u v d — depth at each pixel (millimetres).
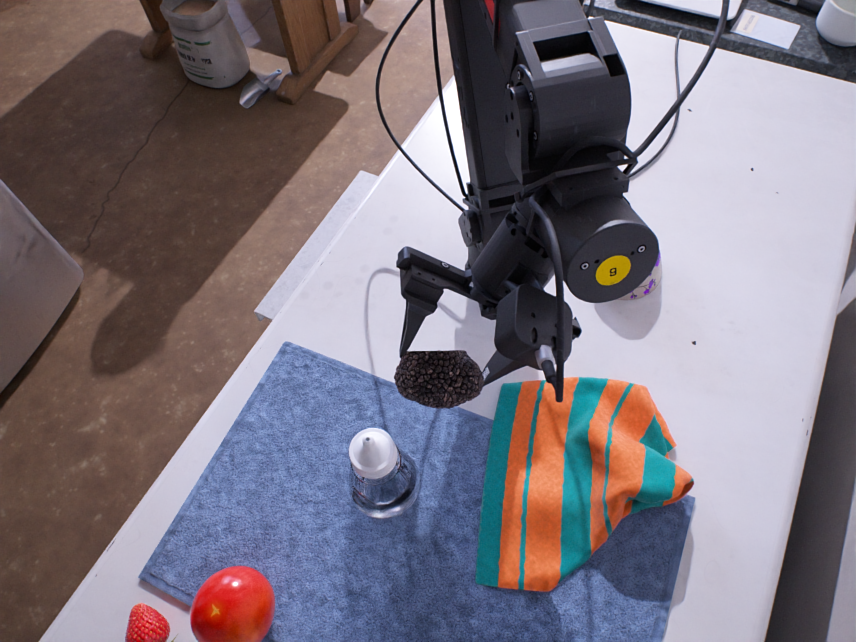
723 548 560
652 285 700
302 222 1996
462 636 532
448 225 775
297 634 540
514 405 637
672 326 682
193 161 2173
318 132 2212
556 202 402
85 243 2005
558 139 380
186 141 2229
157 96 2372
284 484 611
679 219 759
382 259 753
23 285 1660
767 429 615
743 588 542
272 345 699
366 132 2197
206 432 649
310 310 721
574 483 582
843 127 825
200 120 2284
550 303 417
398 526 583
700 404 633
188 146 2215
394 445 509
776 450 604
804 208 757
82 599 569
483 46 551
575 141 385
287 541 582
